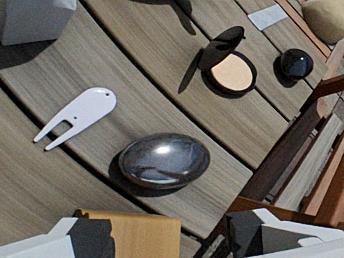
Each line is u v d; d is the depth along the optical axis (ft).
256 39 1.293
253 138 0.986
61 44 0.568
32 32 0.460
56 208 0.394
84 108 0.550
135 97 0.694
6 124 0.393
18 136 0.405
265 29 1.394
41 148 0.435
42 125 0.469
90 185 0.483
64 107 0.520
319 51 2.521
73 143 0.501
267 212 0.271
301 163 1.756
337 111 5.195
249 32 1.273
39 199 0.376
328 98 5.157
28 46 0.492
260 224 0.236
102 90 0.610
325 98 5.068
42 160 0.425
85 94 0.567
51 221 0.369
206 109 0.881
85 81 0.592
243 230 0.226
